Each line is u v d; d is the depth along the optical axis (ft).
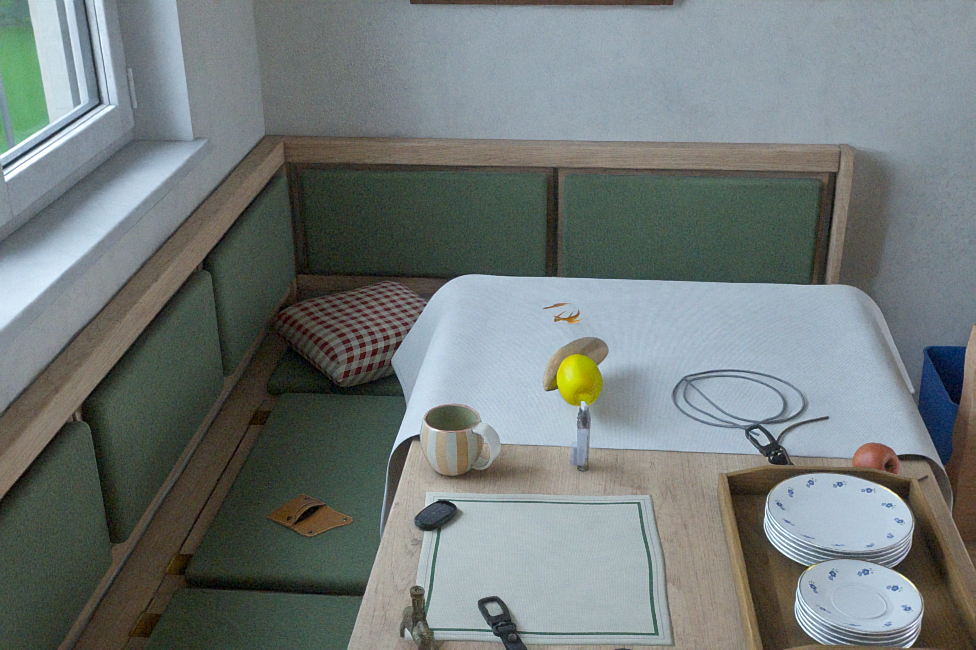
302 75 9.541
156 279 7.060
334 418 8.433
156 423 6.920
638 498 5.791
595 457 6.137
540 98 9.421
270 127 9.754
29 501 5.436
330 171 9.626
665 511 5.692
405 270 9.890
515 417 6.503
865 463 5.773
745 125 9.344
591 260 9.682
